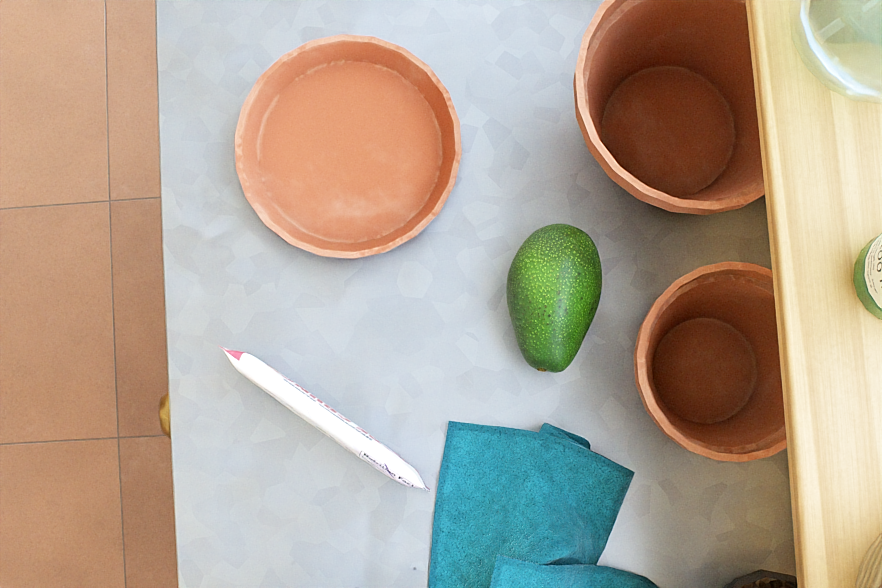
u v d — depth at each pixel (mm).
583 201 845
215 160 848
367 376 834
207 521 824
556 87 853
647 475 828
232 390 833
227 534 823
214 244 842
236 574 821
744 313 806
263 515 825
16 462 1681
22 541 1671
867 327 649
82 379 1692
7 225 1713
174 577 1667
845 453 642
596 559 809
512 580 779
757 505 826
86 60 1736
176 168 847
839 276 651
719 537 824
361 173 843
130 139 1725
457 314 838
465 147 849
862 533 638
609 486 813
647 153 844
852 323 649
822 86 661
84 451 1683
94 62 1735
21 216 1714
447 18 858
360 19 857
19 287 1704
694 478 828
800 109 660
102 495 1677
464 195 846
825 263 652
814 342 648
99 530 1672
